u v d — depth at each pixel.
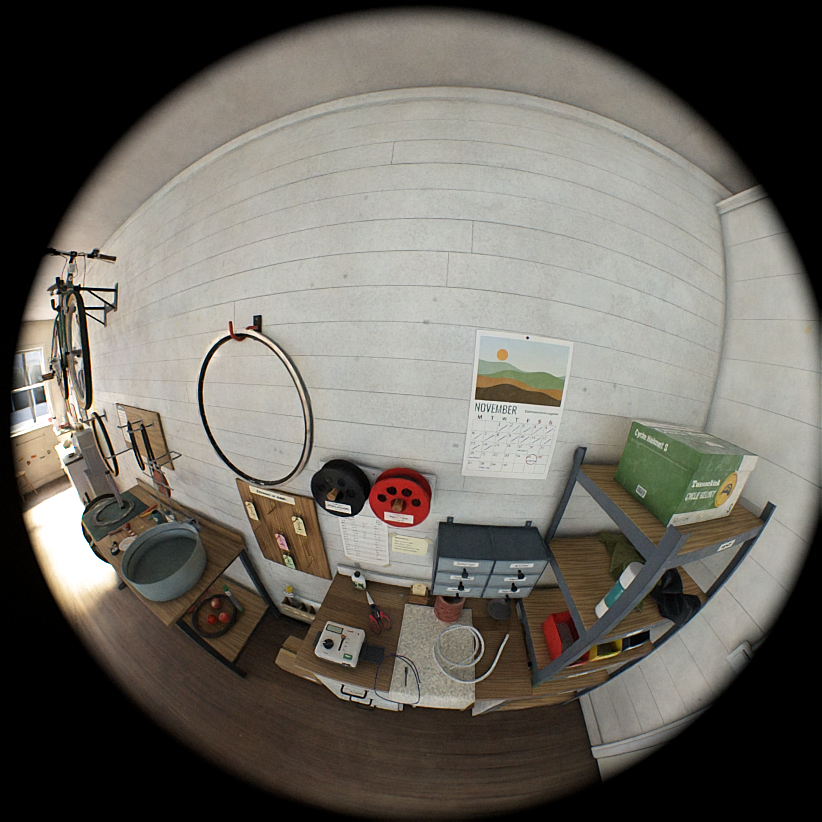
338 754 0.418
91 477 1.018
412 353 0.630
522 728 0.567
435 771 0.373
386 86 0.323
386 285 0.586
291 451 0.770
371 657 0.547
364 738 0.536
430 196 0.493
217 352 0.696
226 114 0.266
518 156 0.418
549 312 0.555
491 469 0.701
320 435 0.736
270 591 1.153
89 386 0.450
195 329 0.679
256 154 0.451
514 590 0.610
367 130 0.424
